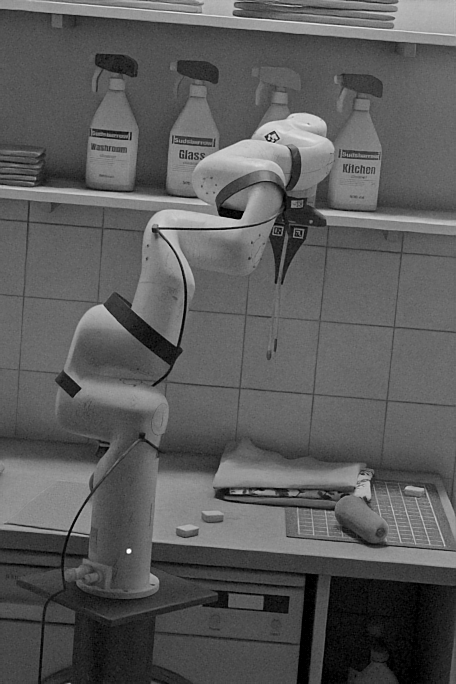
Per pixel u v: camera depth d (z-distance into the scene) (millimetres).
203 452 3588
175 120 3478
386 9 3228
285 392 3564
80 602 2588
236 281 3527
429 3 3431
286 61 3454
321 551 2981
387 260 3515
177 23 3192
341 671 3662
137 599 2621
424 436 3574
